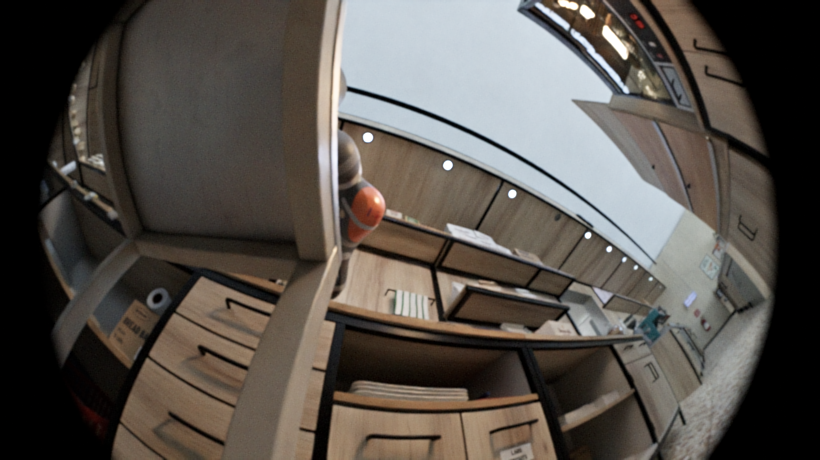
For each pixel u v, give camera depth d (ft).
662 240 11.611
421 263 5.404
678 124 1.081
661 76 0.808
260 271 0.619
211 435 0.513
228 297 1.216
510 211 6.659
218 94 0.389
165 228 0.604
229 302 1.245
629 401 1.712
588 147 7.986
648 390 1.703
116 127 0.281
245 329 1.211
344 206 2.360
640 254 12.249
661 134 1.581
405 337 1.738
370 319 1.742
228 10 0.242
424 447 0.996
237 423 0.213
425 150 5.593
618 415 1.755
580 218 7.850
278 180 0.558
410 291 4.642
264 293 1.519
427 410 1.281
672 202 9.446
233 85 0.387
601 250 7.810
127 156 0.385
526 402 1.511
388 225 4.890
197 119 0.413
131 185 0.460
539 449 1.043
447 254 5.283
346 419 1.023
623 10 0.502
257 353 0.340
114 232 1.102
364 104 7.226
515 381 1.888
